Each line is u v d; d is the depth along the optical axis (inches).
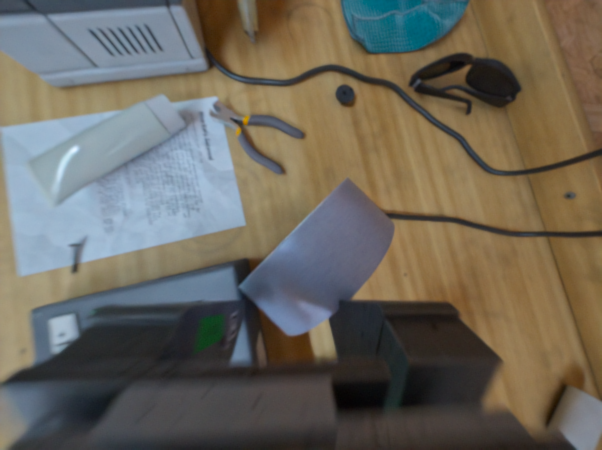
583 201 9.57
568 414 9.46
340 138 10.47
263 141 10.00
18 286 8.23
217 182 9.53
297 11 11.00
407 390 2.05
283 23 10.83
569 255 10.43
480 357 2.01
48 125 9.00
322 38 10.99
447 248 10.44
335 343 4.77
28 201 8.59
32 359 8.01
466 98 11.58
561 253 10.71
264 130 10.07
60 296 8.35
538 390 10.14
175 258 8.98
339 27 11.18
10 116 8.89
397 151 10.74
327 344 9.29
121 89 9.53
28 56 7.61
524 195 11.29
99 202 8.89
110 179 9.04
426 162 10.85
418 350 2.06
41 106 9.07
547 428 9.81
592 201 9.31
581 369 10.52
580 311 10.47
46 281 8.36
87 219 8.76
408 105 11.11
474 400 2.17
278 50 10.63
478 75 10.97
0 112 8.86
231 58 10.30
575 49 9.40
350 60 11.03
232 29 10.48
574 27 9.29
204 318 2.89
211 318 3.16
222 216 9.39
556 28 9.82
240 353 6.14
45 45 7.39
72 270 8.34
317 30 11.01
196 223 9.23
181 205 9.25
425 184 10.71
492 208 10.98
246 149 9.41
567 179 9.93
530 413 9.97
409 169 10.70
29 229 8.48
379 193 10.37
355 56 11.09
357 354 3.30
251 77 10.30
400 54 11.42
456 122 11.33
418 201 10.56
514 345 10.26
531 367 10.23
